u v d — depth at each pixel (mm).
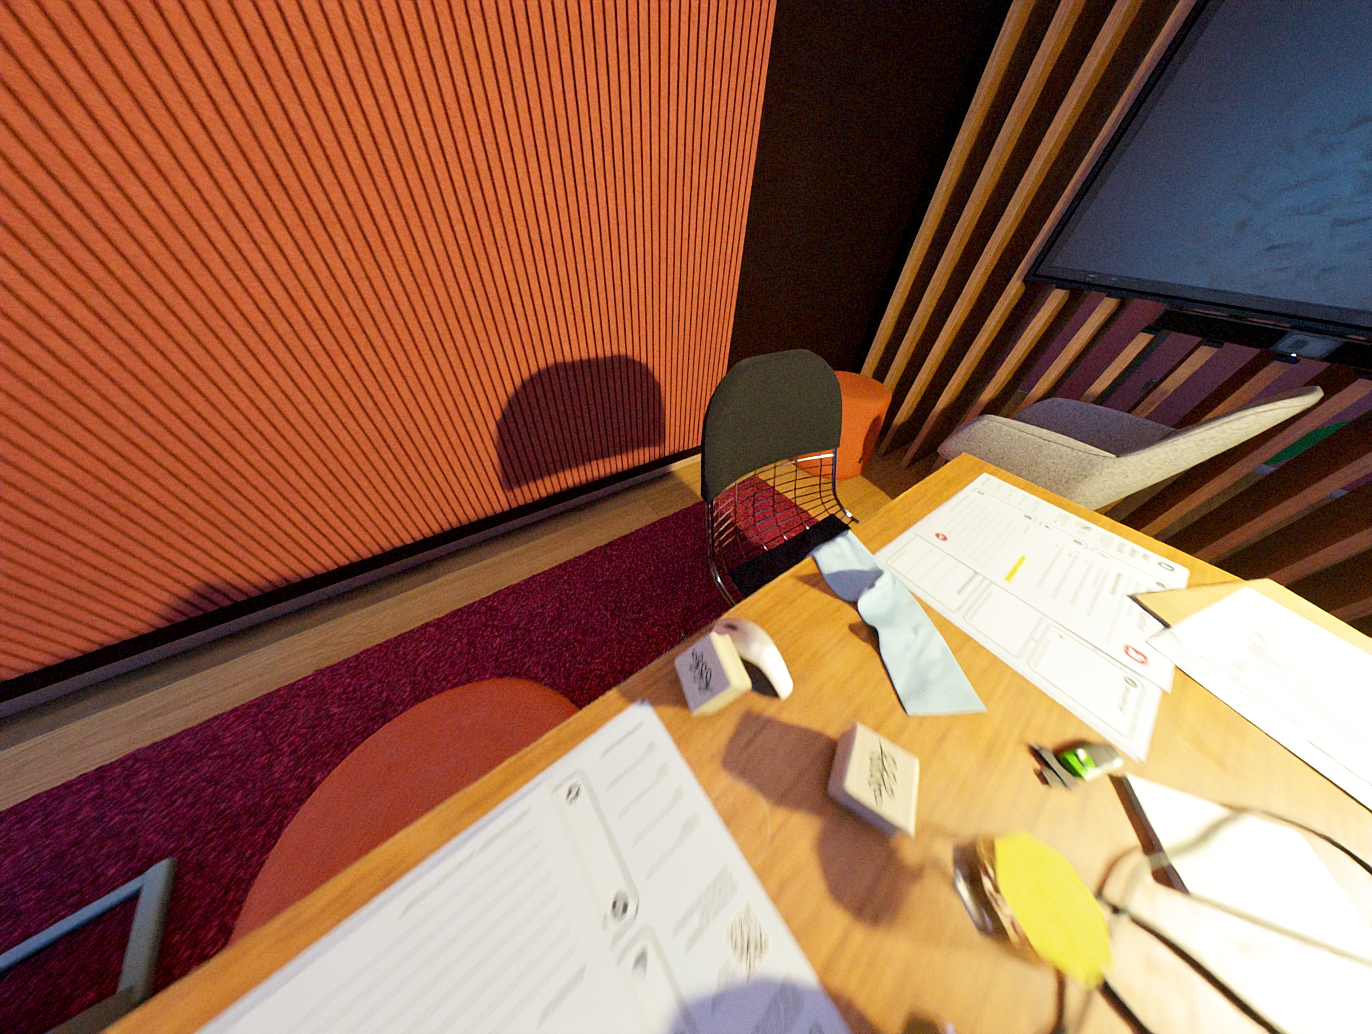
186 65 503
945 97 1358
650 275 1079
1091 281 1238
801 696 343
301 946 212
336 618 1128
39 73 453
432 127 666
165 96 507
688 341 1308
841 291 1668
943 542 521
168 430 694
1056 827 282
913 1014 198
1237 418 782
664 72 819
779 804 279
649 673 348
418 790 474
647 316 1152
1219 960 235
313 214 643
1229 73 930
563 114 760
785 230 1277
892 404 2141
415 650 1057
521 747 517
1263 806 303
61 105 471
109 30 462
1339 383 1020
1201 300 1153
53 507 666
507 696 569
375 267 727
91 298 563
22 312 537
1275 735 347
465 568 1309
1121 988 223
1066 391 3029
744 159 1043
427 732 522
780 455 821
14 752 825
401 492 1016
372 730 897
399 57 601
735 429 680
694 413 1565
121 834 733
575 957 215
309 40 546
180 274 598
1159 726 347
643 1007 204
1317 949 243
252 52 525
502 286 874
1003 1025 210
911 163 1454
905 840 269
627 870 245
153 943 622
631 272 1040
